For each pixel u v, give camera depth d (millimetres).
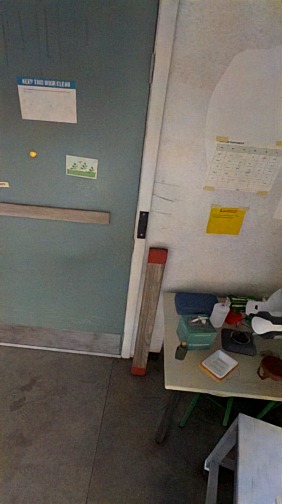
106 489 1144
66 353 1799
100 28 816
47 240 1296
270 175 1028
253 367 997
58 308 1580
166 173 1057
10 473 1171
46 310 1599
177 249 1264
